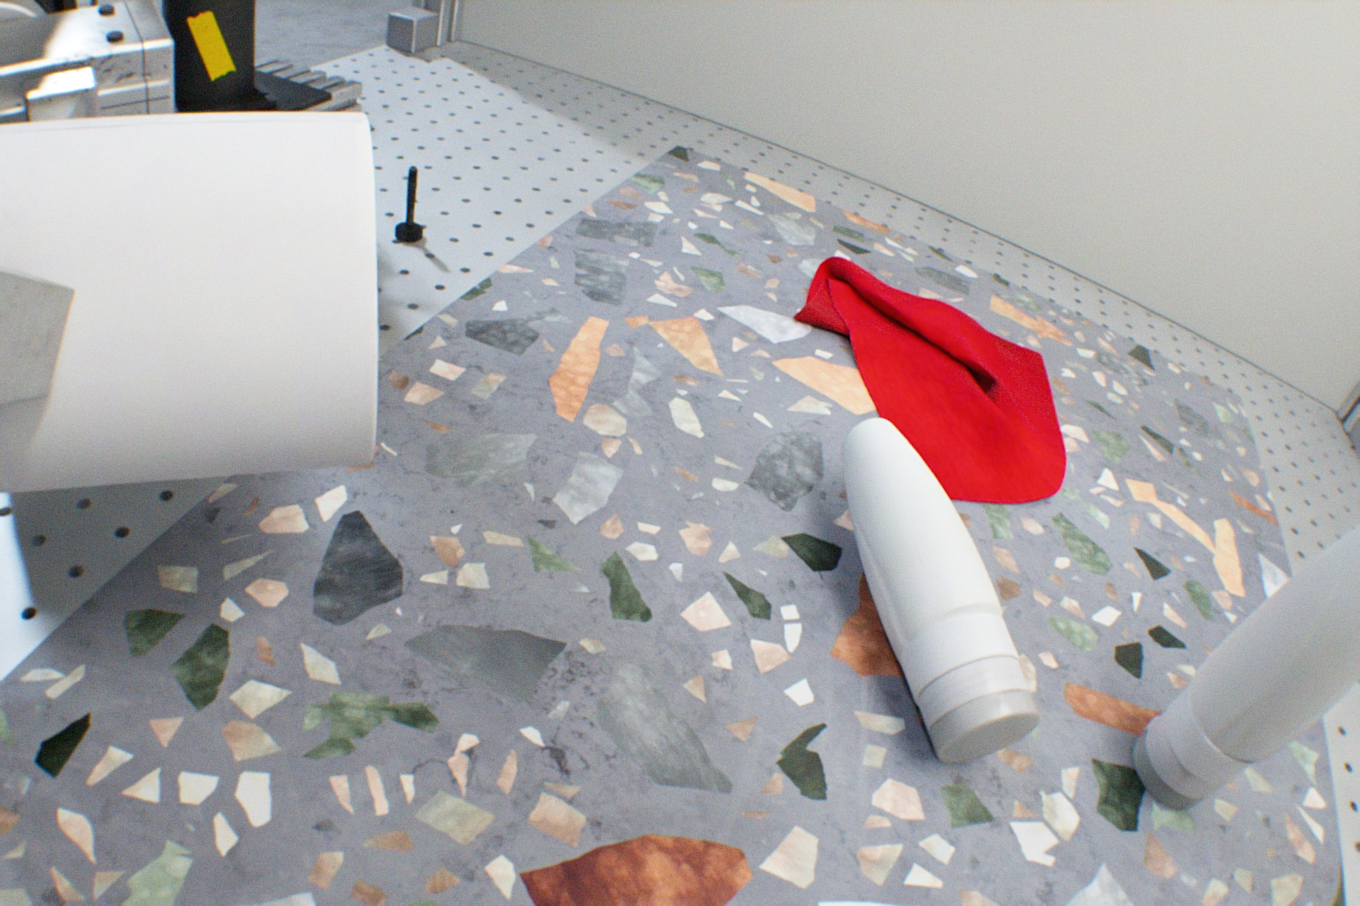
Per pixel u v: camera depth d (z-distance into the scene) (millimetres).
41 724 224
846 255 607
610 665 303
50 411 145
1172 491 479
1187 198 635
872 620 347
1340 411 658
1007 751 309
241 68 500
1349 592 227
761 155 733
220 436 167
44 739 221
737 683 309
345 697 267
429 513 336
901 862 265
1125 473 480
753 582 349
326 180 161
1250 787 315
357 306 164
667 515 367
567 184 598
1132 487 470
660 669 306
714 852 256
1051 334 598
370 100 651
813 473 410
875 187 742
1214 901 268
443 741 264
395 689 274
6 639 243
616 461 385
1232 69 560
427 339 421
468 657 291
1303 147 565
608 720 285
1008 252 707
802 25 689
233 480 323
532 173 600
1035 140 666
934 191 729
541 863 241
